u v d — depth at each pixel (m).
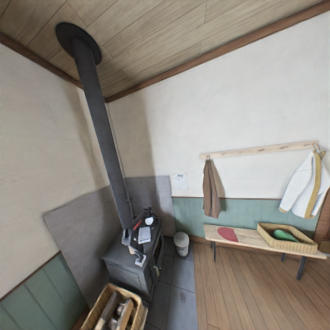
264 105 0.917
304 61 0.778
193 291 1.034
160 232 1.233
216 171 1.207
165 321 0.876
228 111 1.012
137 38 0.739
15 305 0.596
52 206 0.788
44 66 0.788
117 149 1.575
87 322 0.731
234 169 1.139
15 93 0.652
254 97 0.924
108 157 0.880
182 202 1.474
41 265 0.709
